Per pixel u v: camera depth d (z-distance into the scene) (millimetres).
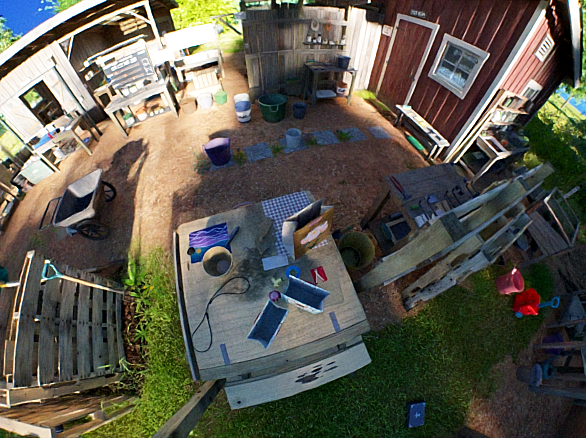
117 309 1548
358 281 1191
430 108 2819
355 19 2660
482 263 849
